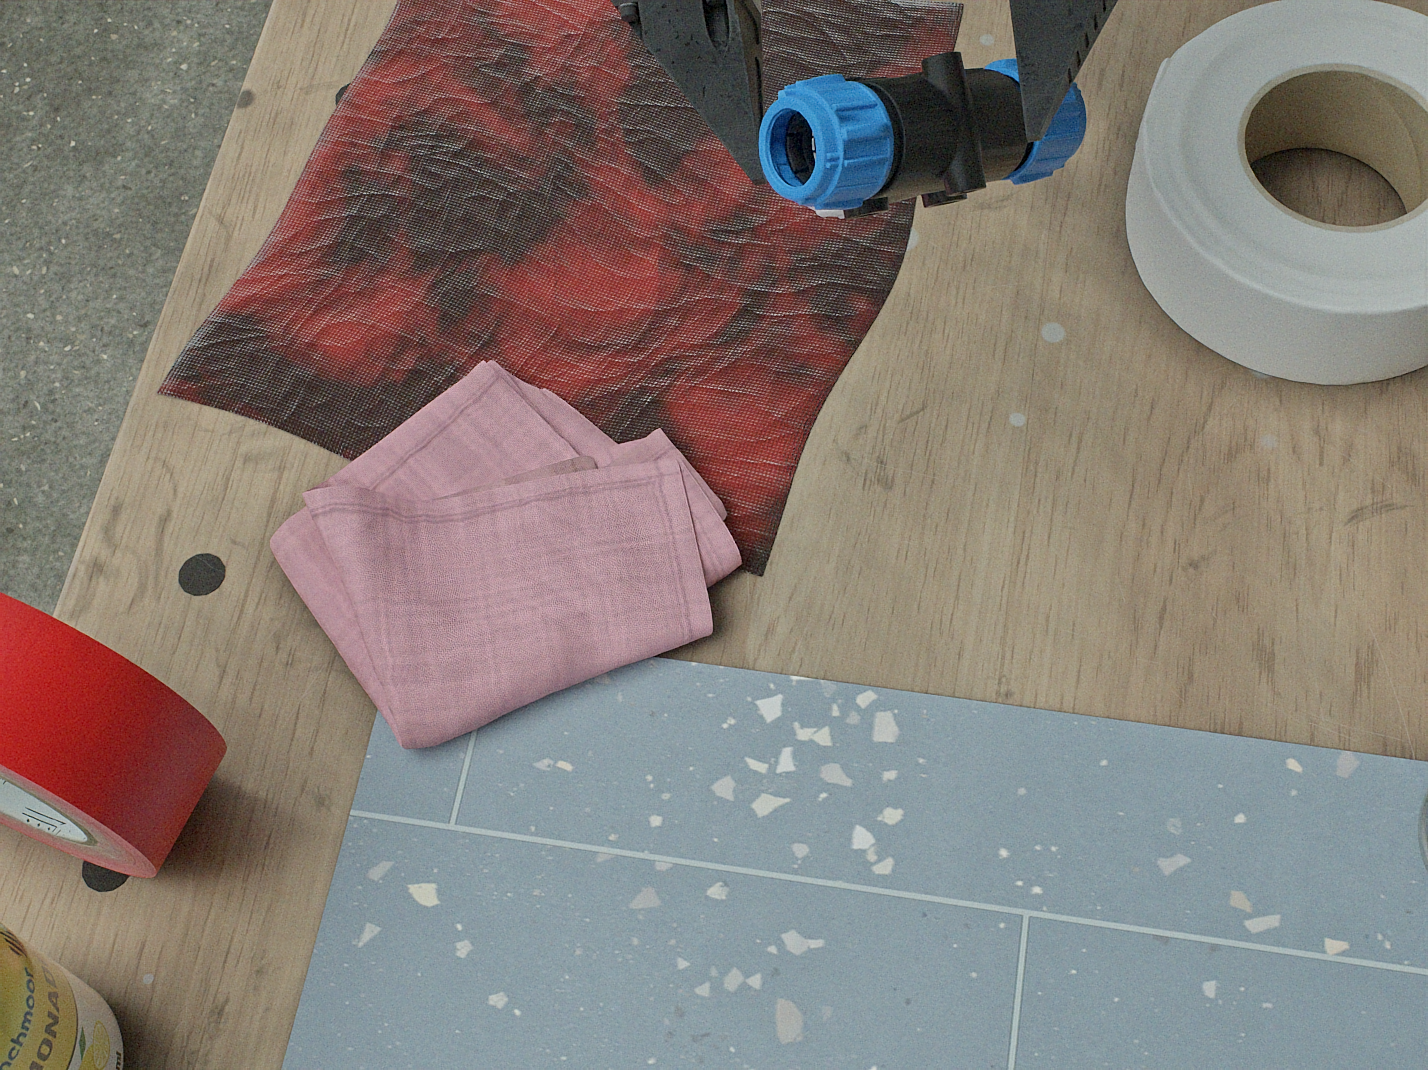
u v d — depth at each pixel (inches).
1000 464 29.89
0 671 23.66
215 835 27.76
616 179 32.80
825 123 22.05
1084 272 31.45
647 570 28.63
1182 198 29.46
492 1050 26.09
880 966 26.34
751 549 29.40
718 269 31.83
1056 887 26.72
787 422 30.41
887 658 28.49
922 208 32.22
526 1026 26.22
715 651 28.68
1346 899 26.43
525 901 27.03
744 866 27.09
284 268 32.30
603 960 26.58
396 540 28.75
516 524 29.10
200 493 30.41
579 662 27.98
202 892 27.38
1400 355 29.59
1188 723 27.77
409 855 27.43
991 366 30.72
